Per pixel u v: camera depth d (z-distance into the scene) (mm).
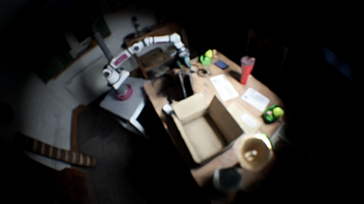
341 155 637
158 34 1674
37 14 665
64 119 1663
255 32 844
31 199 375
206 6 2018
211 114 678
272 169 435
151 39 782
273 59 797
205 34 2494
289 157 433
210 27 2391
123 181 1259
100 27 1384
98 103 2184
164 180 1208
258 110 672
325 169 695
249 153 430
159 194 1120
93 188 1204
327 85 706
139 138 1575
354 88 816
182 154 628
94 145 1636
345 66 493
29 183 414
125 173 1319
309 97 993
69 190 828
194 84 897
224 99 769
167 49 2147
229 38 2574
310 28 1413
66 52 1318
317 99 894
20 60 808
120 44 1795
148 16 1695
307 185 401
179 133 703
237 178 438
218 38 2646
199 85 881
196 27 2281
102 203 1092
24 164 462
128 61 2073
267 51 806
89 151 1587
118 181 1266
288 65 1763
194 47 2562
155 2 1562
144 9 1583
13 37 524
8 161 281
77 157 1184
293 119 572
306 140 448
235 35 2390
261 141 386
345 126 787
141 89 1084
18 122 653
